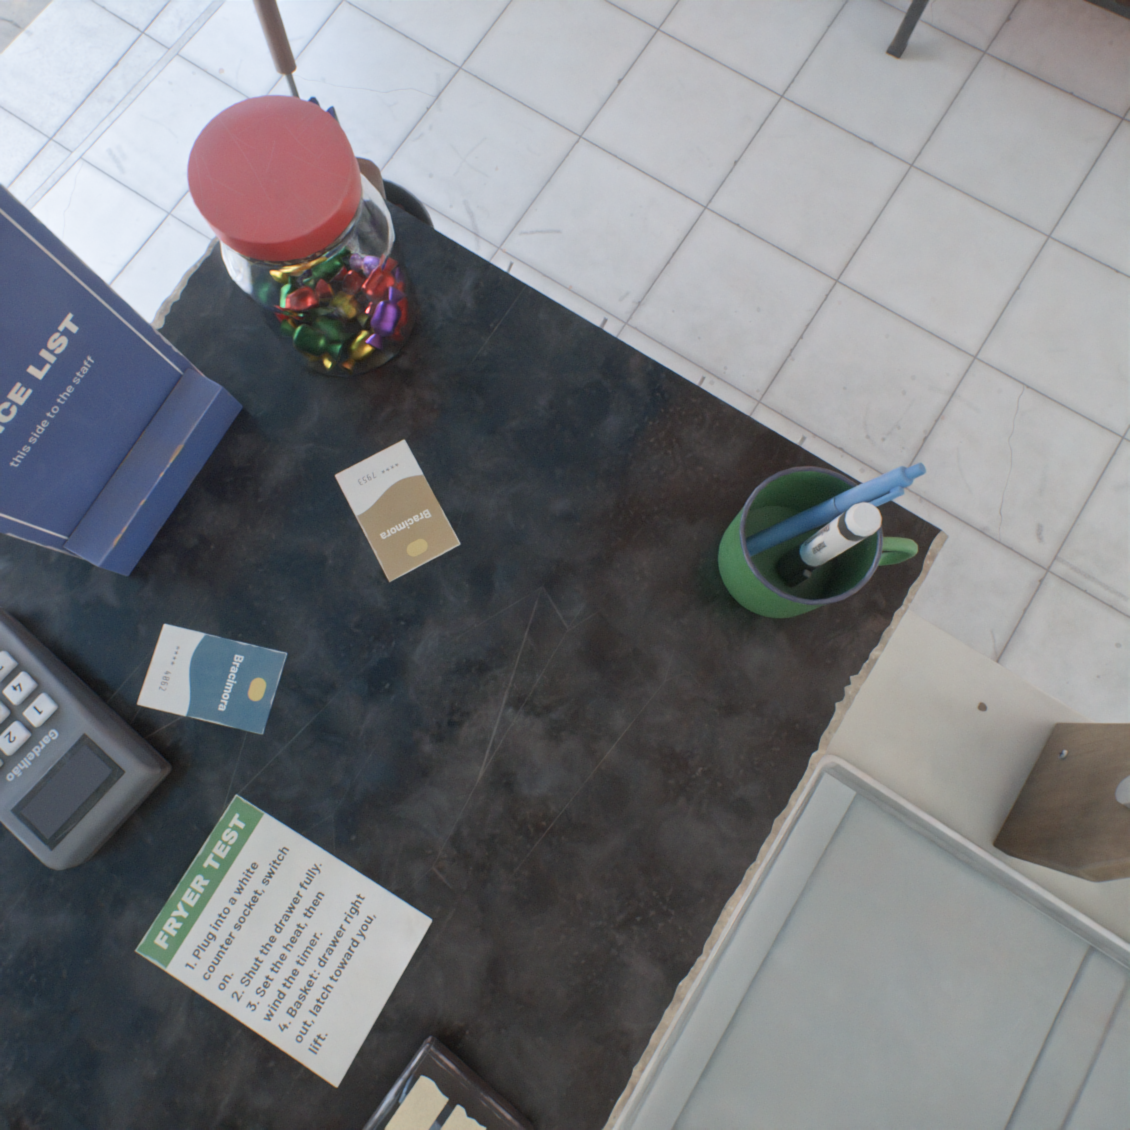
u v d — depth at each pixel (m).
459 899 0.487
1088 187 1.675
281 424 0.550
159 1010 0.477
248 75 1.759
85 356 0.442
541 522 0.534
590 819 0.495
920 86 1.730
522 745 0.505
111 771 0.470
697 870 0.488
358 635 0.520
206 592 0.527
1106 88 1.720
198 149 0.420
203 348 0.562
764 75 1.742
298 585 0.527
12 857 0.496
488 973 0.478
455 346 0.560
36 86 1.758
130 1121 0.466
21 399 0.418
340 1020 0.474
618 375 0.554
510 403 0.551
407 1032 0.473
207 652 0.518
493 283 0.569
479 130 1.725
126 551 0.514
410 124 1.731
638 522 0.533
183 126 1.736
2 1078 0.472
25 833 0.465
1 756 0.476
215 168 0.418
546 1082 0.466
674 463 0.541
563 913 0.484
